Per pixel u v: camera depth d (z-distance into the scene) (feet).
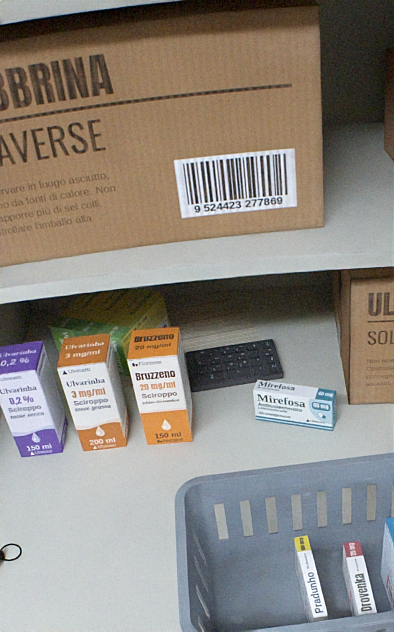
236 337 3.630
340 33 2.979
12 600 2.619
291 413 3.139
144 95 2.129
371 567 2.642
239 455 3.081
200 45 2.035
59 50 1.989
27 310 3.818
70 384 2.869
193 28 1.995
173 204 2.419
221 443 3.135
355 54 3.053
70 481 3.025
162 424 3.065
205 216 2.469
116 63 2.044
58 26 2.010
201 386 3.337
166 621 2.538
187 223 2.481
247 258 2.428
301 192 2.442
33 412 2.960
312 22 2.018
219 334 3.655
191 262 2.431
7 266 2.512
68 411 3.333
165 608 2.576
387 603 2.533
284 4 2.005
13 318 3.581
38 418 2.986
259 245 2.487
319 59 2.107
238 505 2.527
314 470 2.468
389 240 2.478
